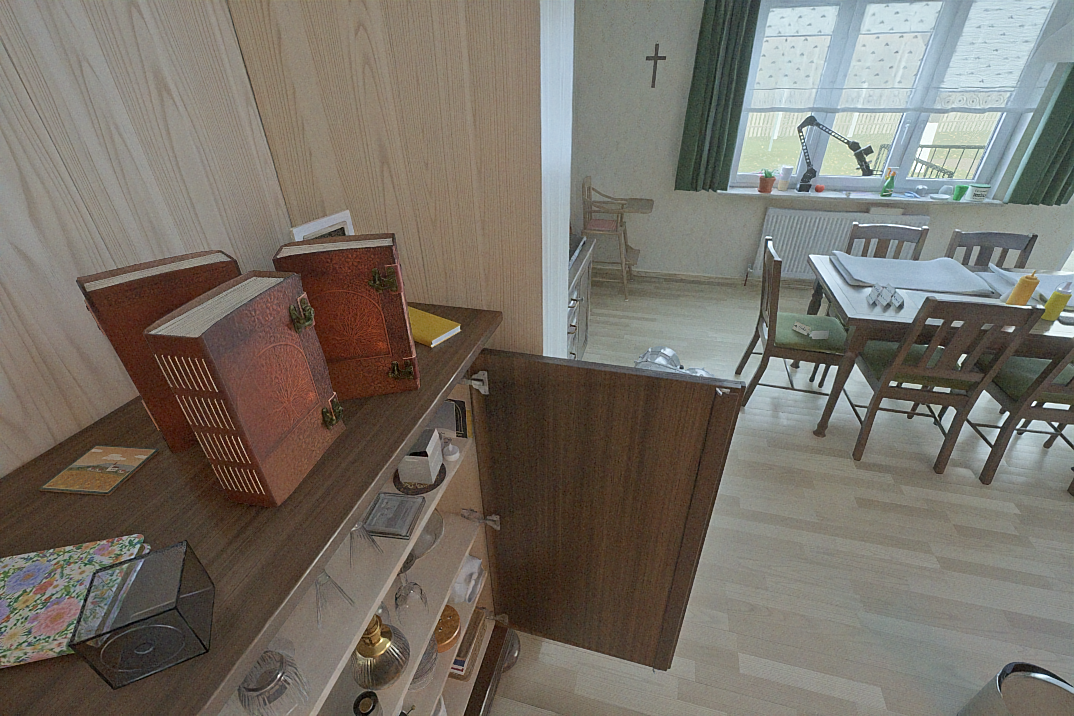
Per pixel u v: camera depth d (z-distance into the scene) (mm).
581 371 993
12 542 570
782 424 2746
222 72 915
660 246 4547
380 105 932
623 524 1200
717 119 3733
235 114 953
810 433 2676
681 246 4496
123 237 784
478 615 1565
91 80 715
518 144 903
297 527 582
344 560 900
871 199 3795
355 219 1079
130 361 619
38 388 699
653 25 3681
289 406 610
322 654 756
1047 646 1686
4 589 495
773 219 4082
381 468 667
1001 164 3639
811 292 4323
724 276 4530
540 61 823
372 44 878
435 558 1260
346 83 927
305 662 746
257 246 1045
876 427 2711
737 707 1540
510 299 1083
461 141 928
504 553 1400
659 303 4171
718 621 1779
